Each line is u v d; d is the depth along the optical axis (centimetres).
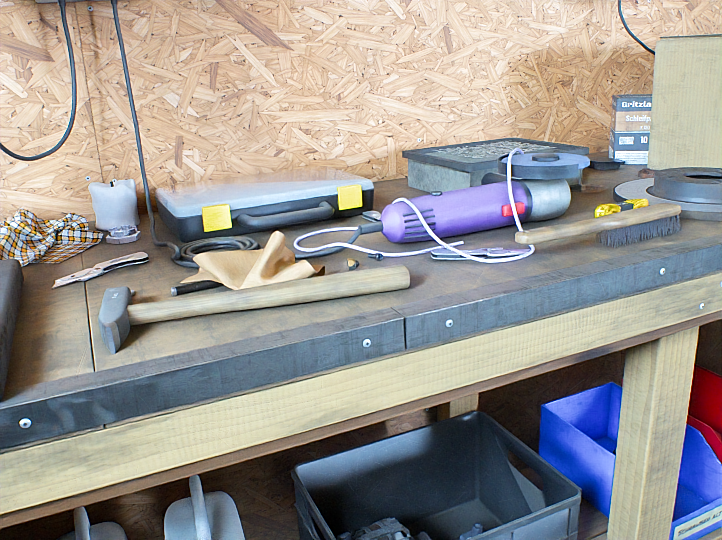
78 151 106.4
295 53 117.1
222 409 57.6
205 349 57.7
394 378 64.6
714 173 103.2
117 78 105.9
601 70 147.1
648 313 78.0
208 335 60.9
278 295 65.6
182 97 111.0
